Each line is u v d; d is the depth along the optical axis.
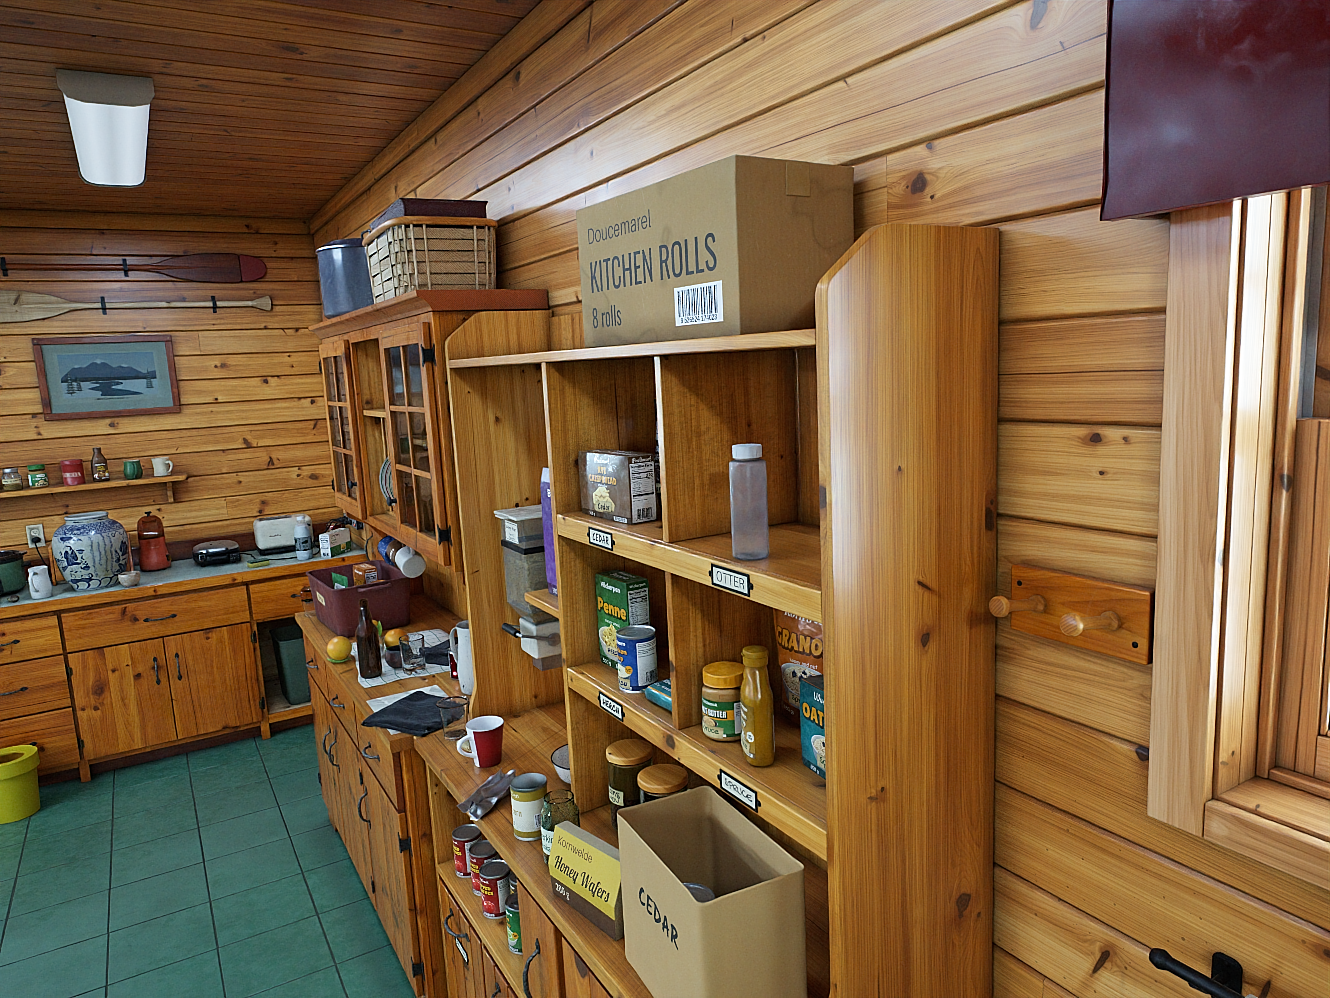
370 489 3.187
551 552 2.010
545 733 2.301
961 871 1.261
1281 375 0.968
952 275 1.121
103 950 2.949
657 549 1.437
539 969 1.680
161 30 2.238
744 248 1.240
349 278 3.116
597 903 1.487
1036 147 1.101
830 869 1.148
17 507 4.463
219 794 4.026
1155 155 0.893
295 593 4.595
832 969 1.171
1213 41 0.833
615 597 1.758
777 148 1.518
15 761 3.853
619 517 1.644
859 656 1.111
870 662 1.122
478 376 2.290
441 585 3.586
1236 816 0.973
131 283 4.605
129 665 4.246
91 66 2.467
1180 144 0.871
